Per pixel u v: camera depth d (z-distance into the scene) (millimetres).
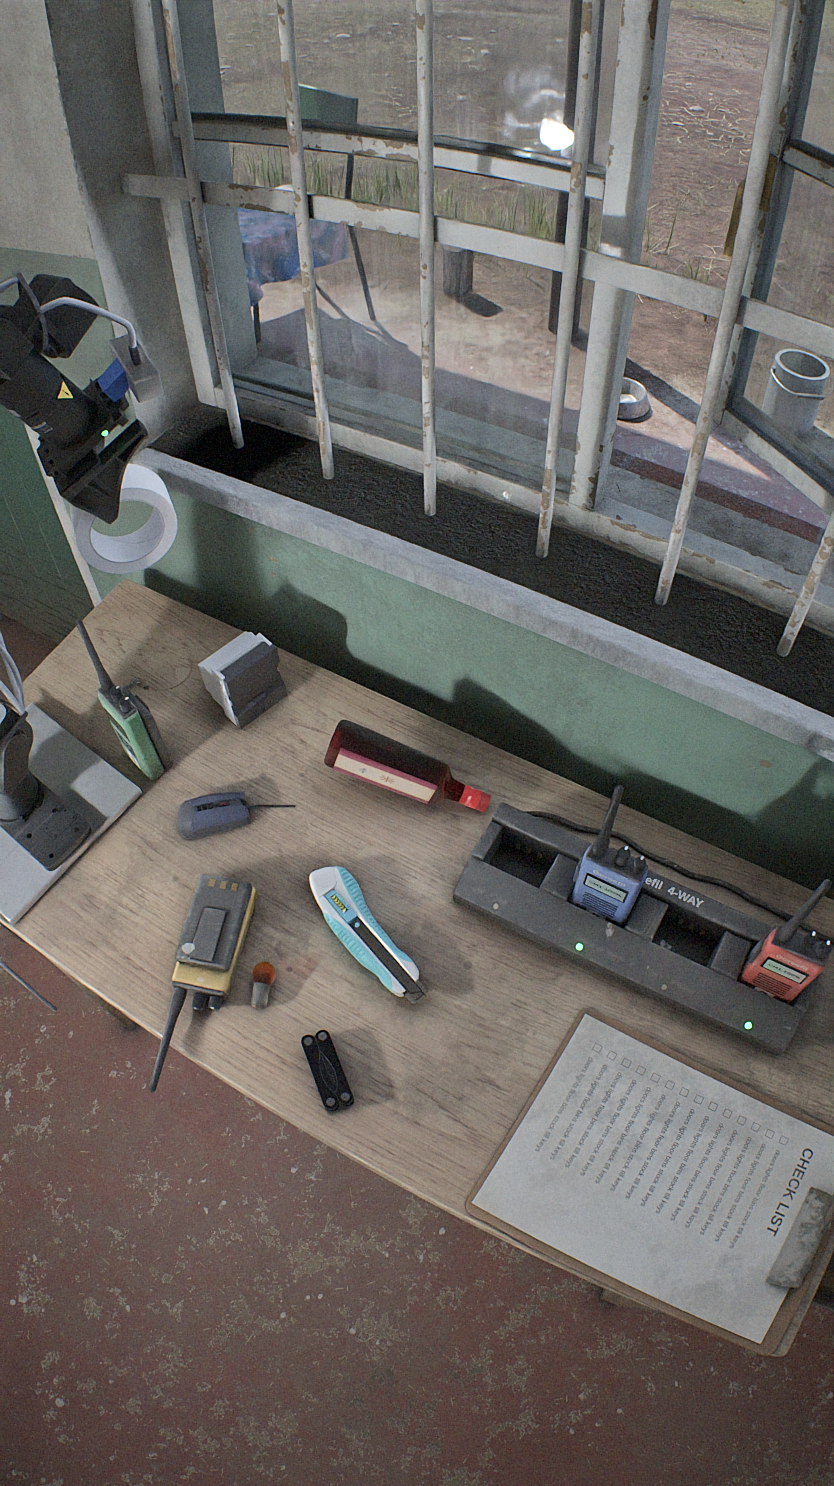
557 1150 741
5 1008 1581
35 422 727
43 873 896
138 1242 1331
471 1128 759
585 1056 793
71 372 954
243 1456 1106
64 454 766
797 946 719
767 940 734
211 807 931
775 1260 667
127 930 873
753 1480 1052
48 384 706
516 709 1004
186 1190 1393
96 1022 1574
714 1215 697
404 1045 807
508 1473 1095
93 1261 1303
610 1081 778
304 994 836
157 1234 1342
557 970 849
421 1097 777
